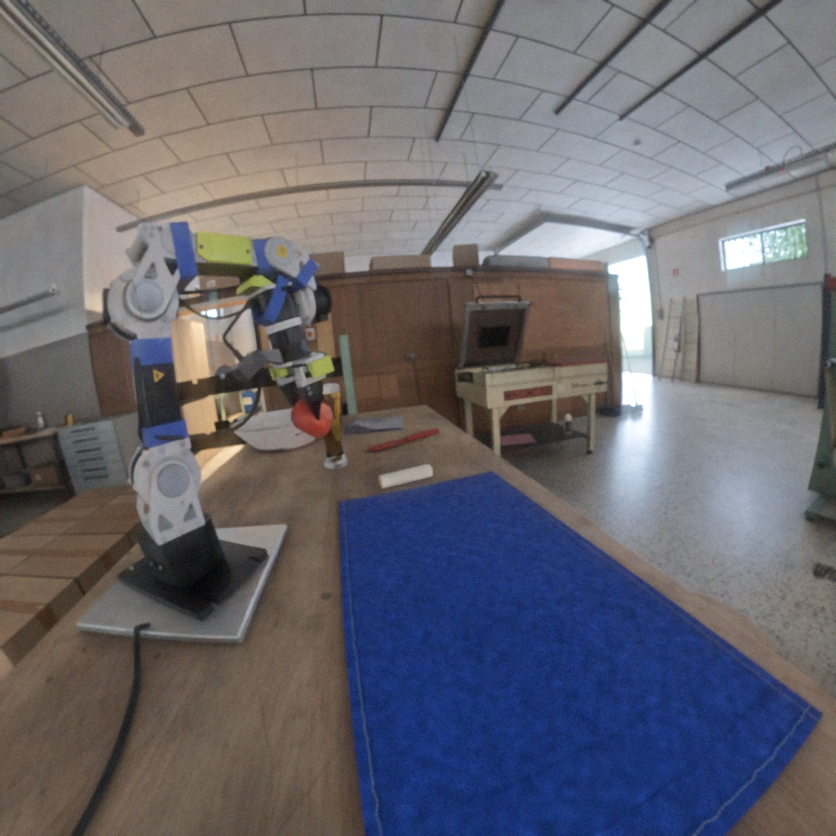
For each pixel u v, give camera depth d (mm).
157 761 109
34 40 608
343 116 2750
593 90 2273
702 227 4990
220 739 136
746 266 4326
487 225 6854
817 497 1253
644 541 1462
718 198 4144
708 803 67
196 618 239
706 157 3014
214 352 6803
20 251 2259
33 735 92
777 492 1469
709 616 184
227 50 1510
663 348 6961
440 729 151
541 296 3853
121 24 951
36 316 2500
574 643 202
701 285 5452
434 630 242
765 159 2603
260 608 277
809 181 2603
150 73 1438
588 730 130
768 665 122
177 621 232
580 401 4257
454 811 98
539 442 2829
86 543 780
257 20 1322
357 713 165
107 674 162
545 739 132
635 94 2192
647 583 243
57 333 2631
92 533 852
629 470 2364
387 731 151
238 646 224
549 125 3019
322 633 247
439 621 252
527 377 2531
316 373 411
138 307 241
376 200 5144
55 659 158
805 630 607
